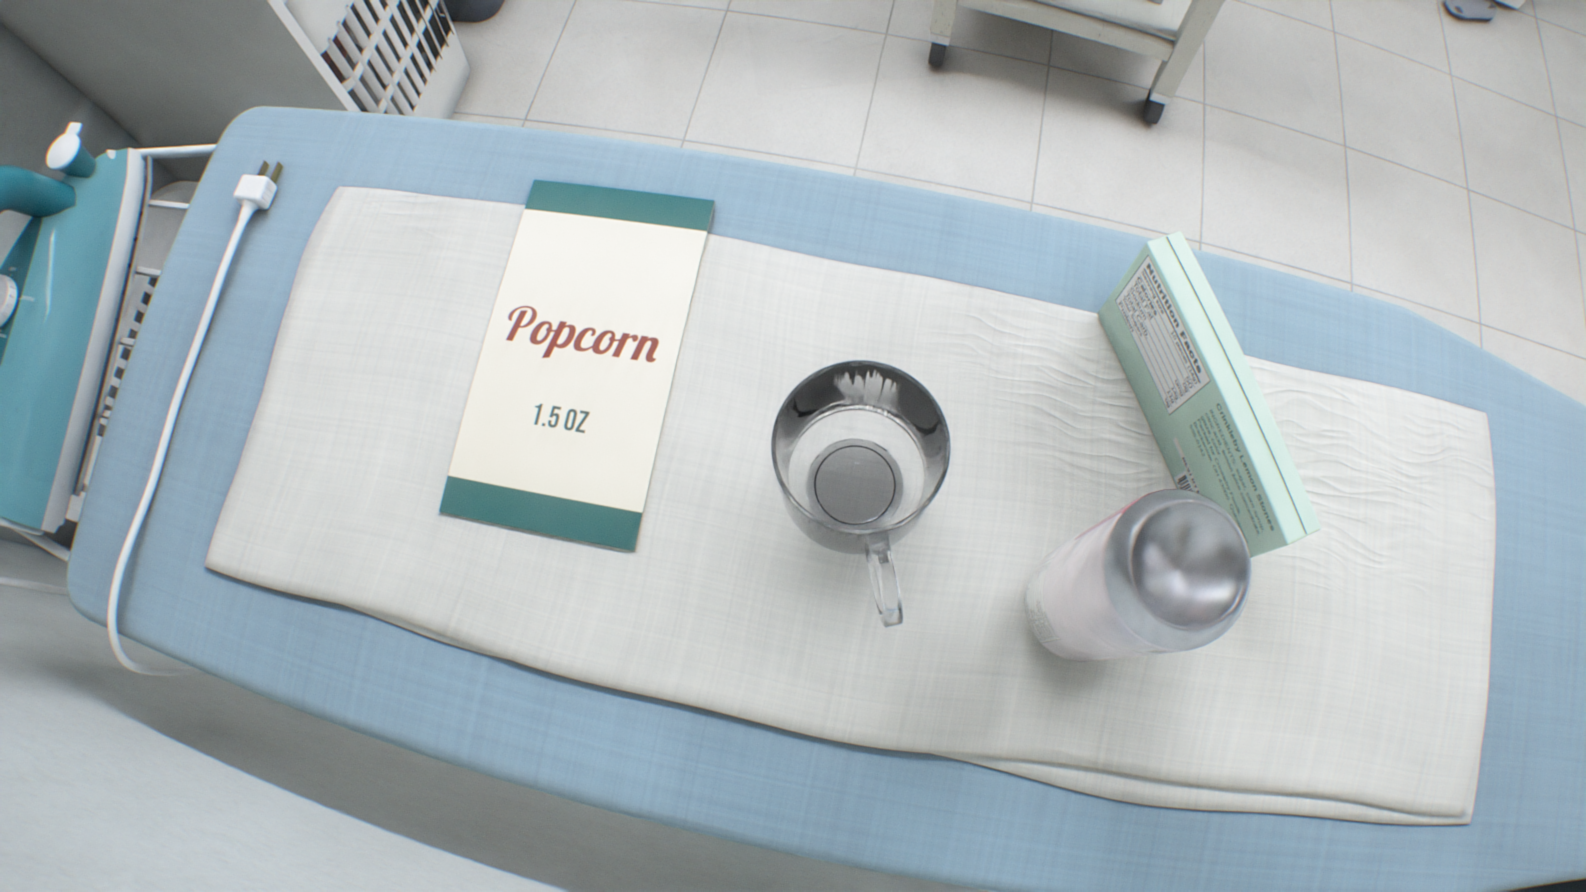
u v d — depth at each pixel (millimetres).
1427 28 1639
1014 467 469
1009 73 1582
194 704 627
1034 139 1545
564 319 490
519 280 496
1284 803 422
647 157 521
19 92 1057
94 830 303
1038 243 505
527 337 487
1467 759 421
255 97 1142
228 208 521
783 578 456
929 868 421
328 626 452
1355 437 471
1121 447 471
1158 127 1553
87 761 382
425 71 1428
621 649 446
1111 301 465
